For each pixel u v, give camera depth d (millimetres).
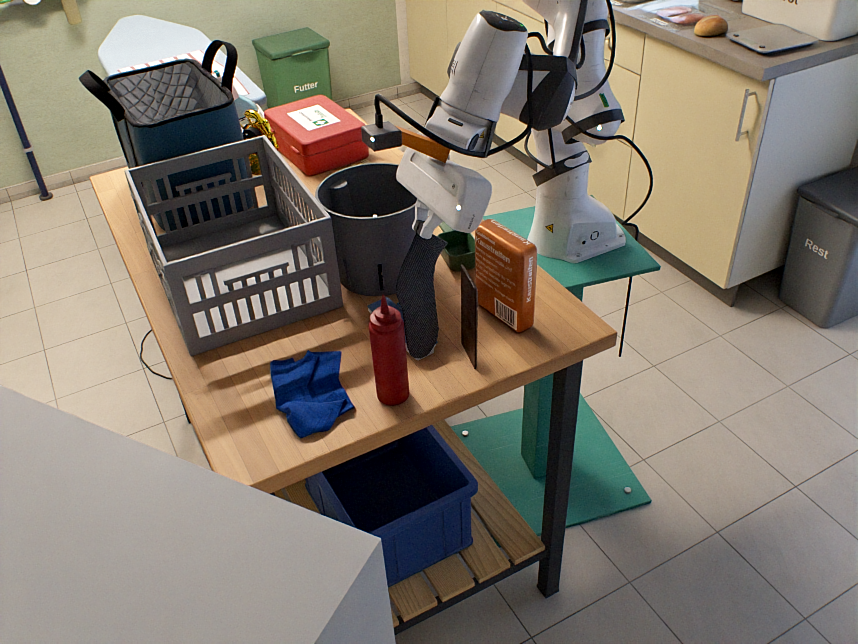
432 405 1295
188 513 567
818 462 2251
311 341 1439
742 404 2449
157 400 2590
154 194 1701
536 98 1107
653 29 2569
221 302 1386
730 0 2735
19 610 509
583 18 1170
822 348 2634
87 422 645
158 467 603
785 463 2254
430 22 3997
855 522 2082
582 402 2474
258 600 509
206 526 557
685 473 2246
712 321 2775
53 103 3596
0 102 3483
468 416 2467
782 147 2469
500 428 2403
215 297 1375
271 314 1450
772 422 2383
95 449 621
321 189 1511
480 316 1473
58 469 606
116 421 2521
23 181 3718
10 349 2839
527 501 2181
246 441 1250
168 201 1653
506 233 1361
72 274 3206
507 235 1356
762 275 2975
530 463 2242
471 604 1954
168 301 1558
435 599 1728
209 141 1679
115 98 1714
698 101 2554
